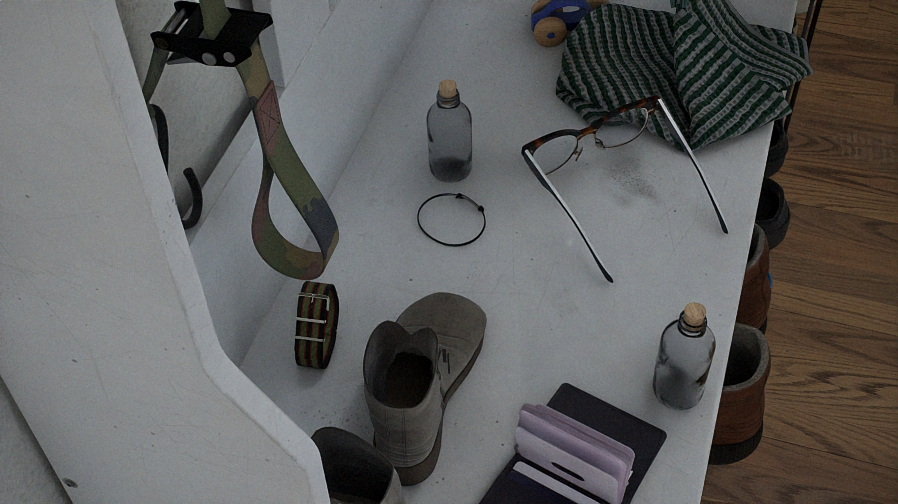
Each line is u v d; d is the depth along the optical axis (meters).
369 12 1.022
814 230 1.659
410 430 0.785
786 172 1.737
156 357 0.548
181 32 0.634
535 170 0.981
